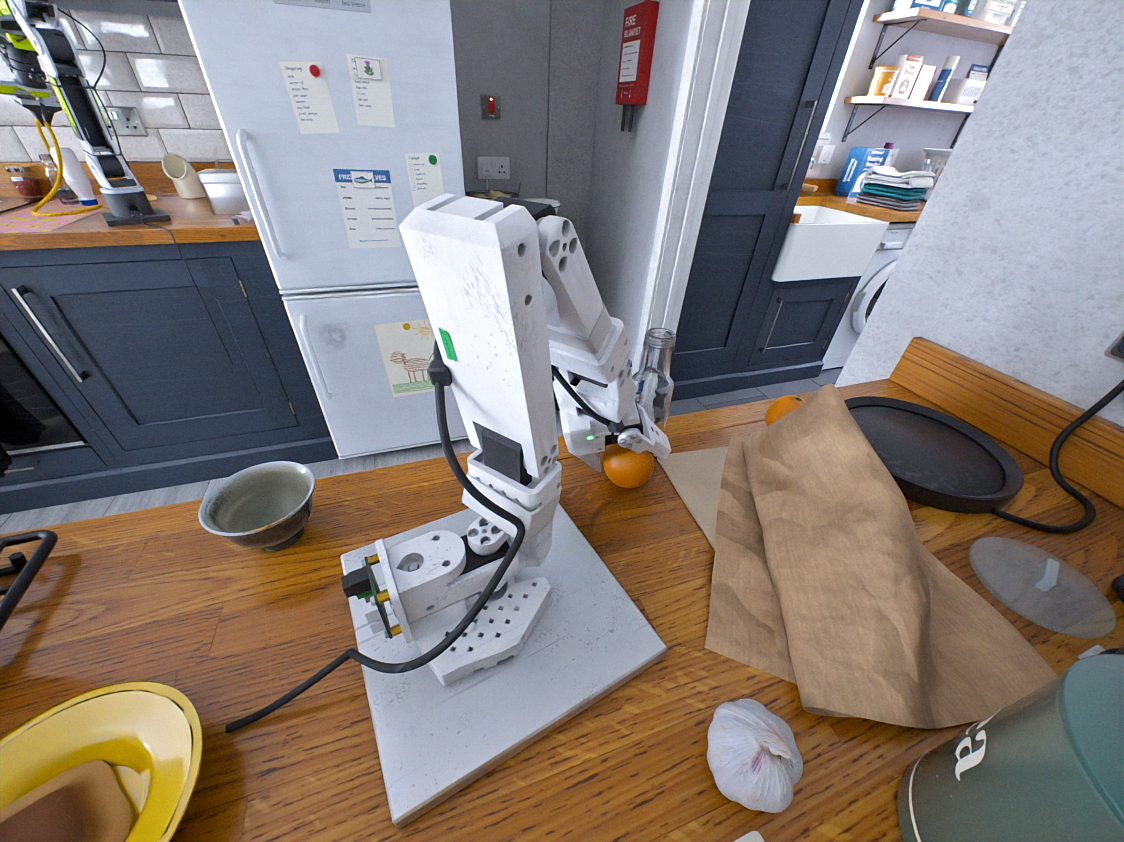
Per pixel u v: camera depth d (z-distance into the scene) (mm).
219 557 341
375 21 1014
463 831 218
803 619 296
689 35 1223
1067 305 460
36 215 1207
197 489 1596
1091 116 421
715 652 299
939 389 576
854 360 705
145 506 1518
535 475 239
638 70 1436
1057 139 446
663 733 258
